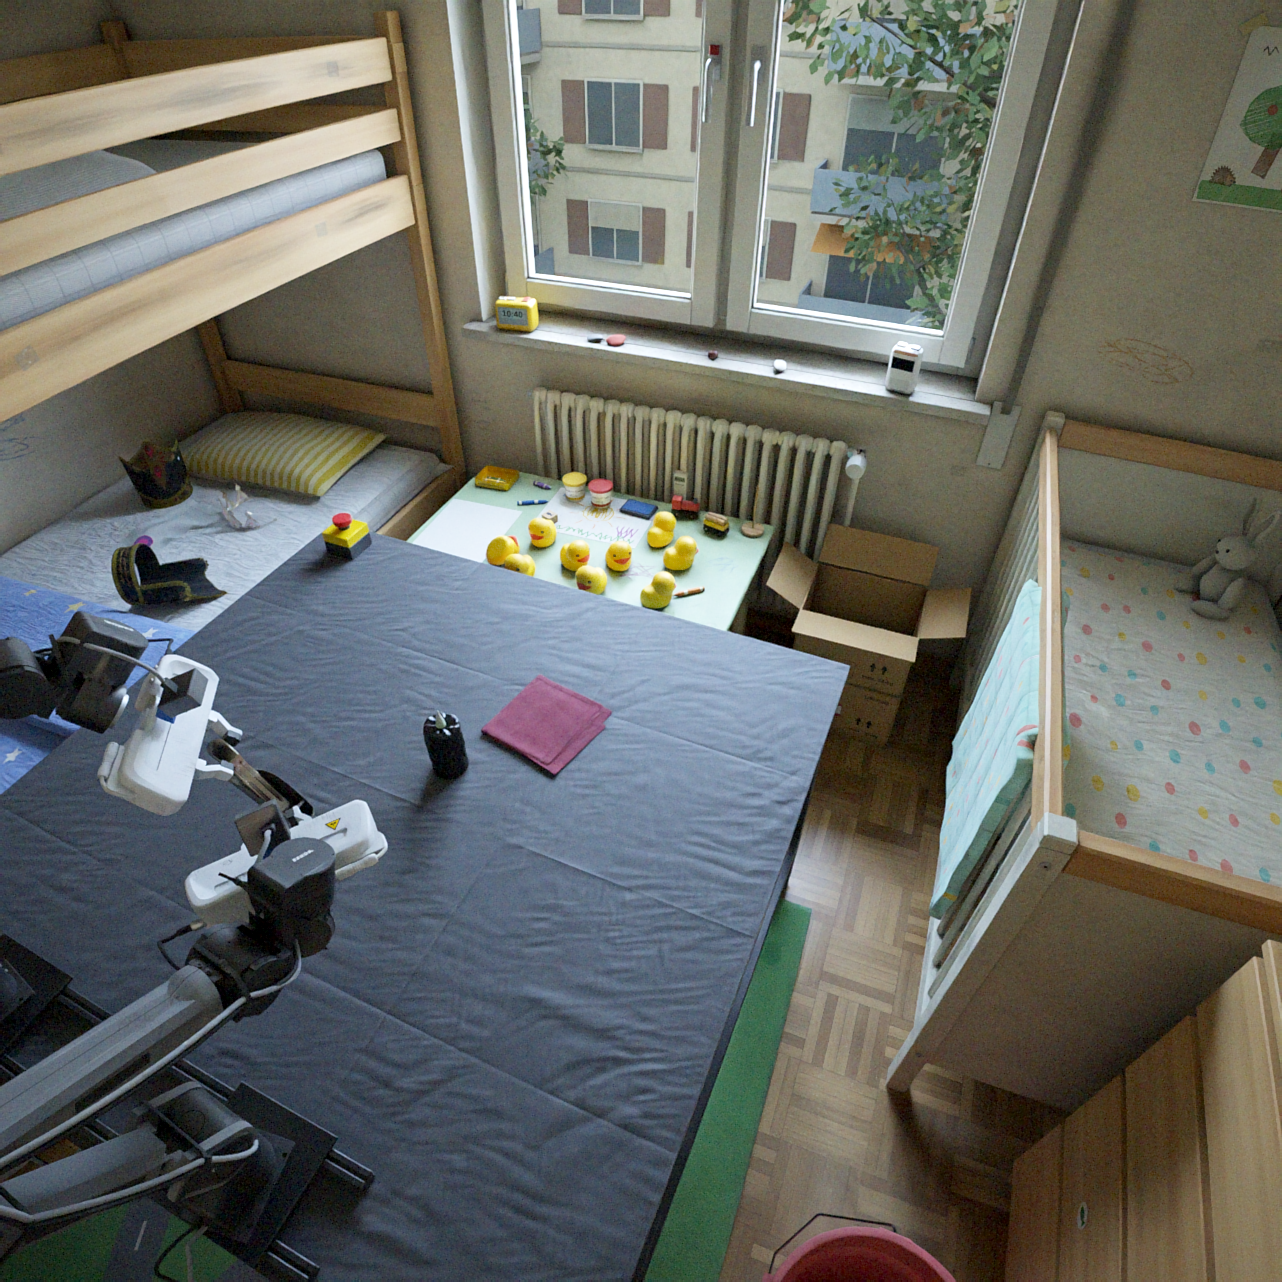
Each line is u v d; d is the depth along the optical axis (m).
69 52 1.919
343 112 1.935
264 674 1.401
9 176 1.355
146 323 1.414
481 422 2.475
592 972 1.004
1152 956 1.034
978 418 1.845
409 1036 0.941
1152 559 1.868
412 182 1.980
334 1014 0.959
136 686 1.377
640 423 2.158
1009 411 1.851
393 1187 0.821
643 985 0.992
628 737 1.297
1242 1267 0.680
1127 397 1.744
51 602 1.852
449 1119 0.873
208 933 0.694
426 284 2.156
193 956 0.679
